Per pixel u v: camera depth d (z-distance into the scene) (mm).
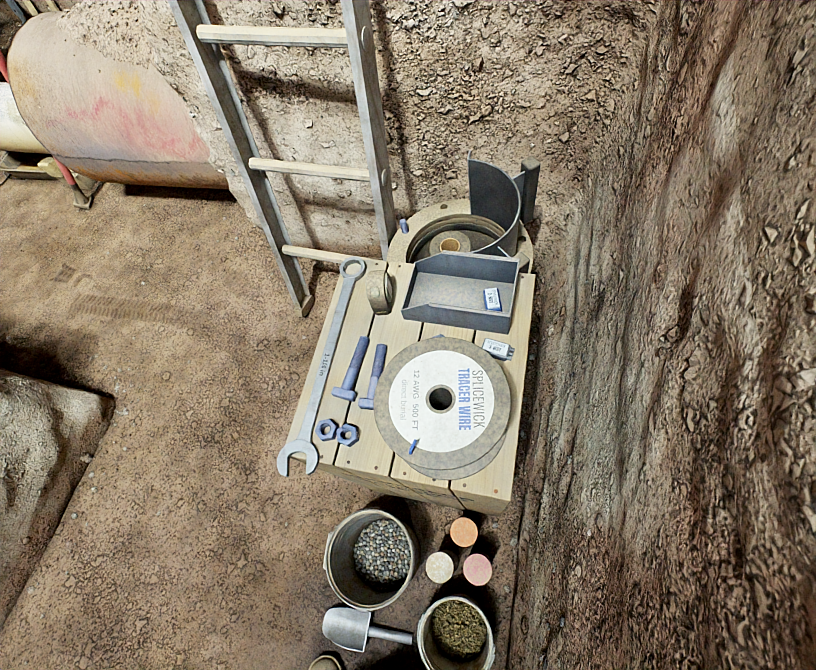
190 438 1508
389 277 776
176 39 1070
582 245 1172
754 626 315
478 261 731
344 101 1134
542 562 965
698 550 390
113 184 2184
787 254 330
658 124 726
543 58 1001
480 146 1224
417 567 1181
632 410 615
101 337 1767
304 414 727
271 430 1473
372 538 1238
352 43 833
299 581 1255
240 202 1629
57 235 2077
